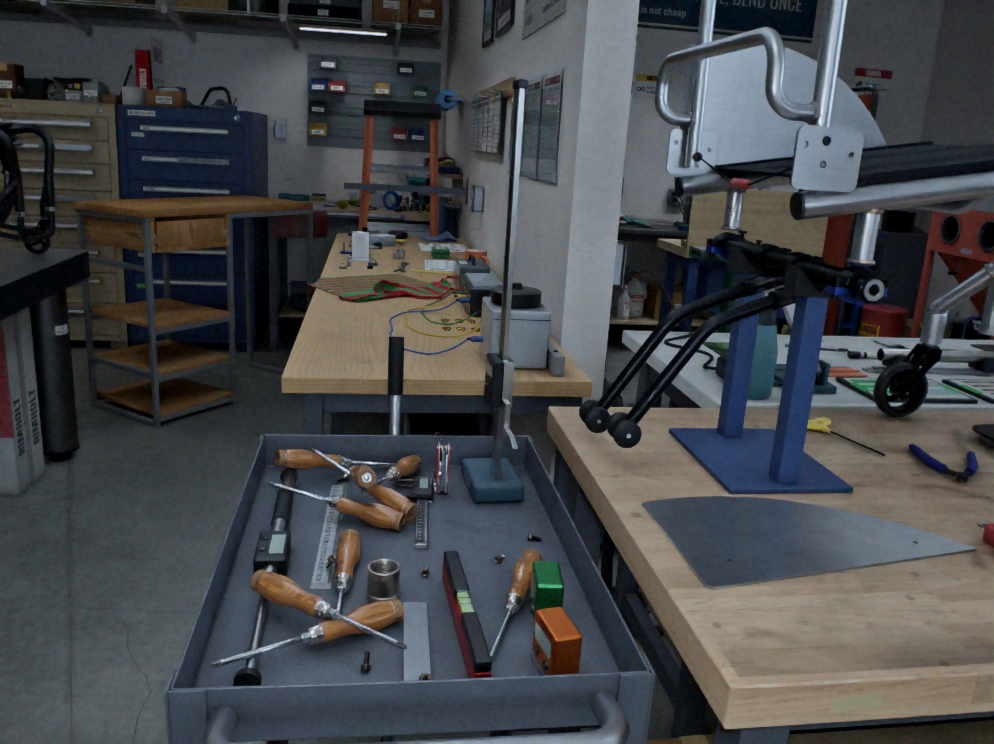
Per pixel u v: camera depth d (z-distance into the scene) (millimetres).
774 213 3974
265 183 5353
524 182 2584
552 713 775
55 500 2931
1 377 2832
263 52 5277
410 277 2874
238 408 4032
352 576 997
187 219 3925
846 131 881
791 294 1038
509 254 1177
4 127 2903
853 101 1288
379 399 1697
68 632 2174
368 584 966
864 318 5685
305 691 730
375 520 1145
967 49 5589
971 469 1183
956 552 942
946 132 5799
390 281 2768
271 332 5100
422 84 5467
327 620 878
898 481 1155
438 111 4001
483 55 3621
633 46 1880
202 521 2847
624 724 715
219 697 720
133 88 4589
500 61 3124
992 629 788
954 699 721
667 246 4219
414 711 752
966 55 5599
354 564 1026
